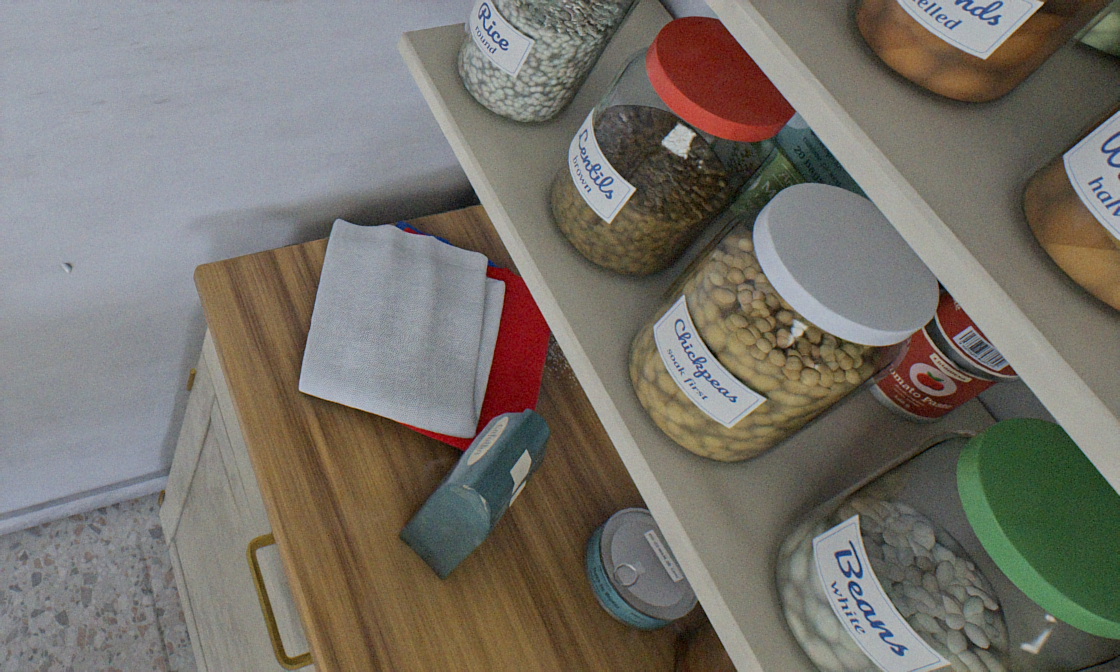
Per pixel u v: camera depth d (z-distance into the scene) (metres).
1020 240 0.397
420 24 0.935
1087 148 0.375
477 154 0.738
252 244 1.159
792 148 0.672
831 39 0.466
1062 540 0.422
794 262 0.503
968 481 0.442
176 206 1.047
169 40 0.845
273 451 0.911
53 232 1.014
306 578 0.843
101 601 1.572
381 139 1.069
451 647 0.819
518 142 0.750
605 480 0.925
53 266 1.064
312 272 1.039
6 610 1.550
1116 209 0.360
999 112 0.445
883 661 0.483
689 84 0.579
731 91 0.579
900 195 0.412
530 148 0.747
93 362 1.268
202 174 1.016
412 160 1.123
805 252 0.508
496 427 0.802
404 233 1.060
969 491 0.440
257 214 1.110
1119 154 0.360
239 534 1.116
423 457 0.922
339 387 0.934
